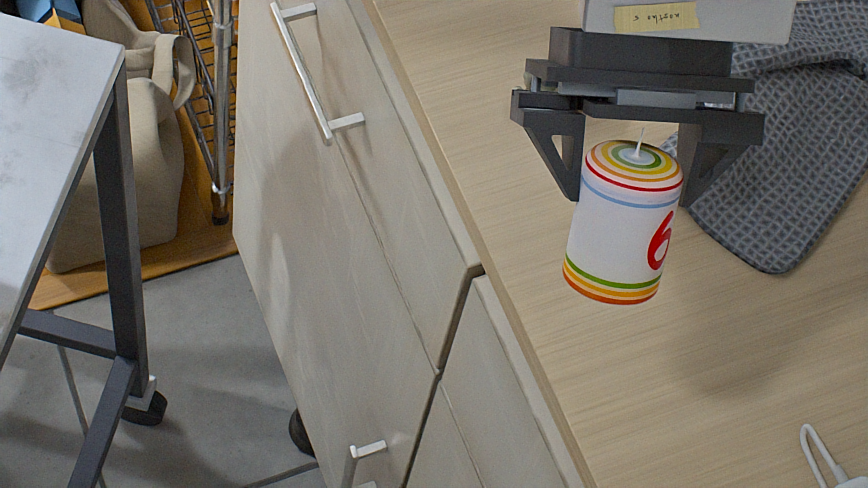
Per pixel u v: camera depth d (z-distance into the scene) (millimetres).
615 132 1089
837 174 1083
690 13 692
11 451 1898
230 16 1704
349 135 1256
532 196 1055
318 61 1288
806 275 1042
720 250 1046
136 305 1654
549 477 1003
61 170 1226
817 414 990
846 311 1031
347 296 1410
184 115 2174
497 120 1085
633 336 1007
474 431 1138
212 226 2083
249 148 1665
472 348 1089
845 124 1101
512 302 1013
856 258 1053
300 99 1382
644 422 976
